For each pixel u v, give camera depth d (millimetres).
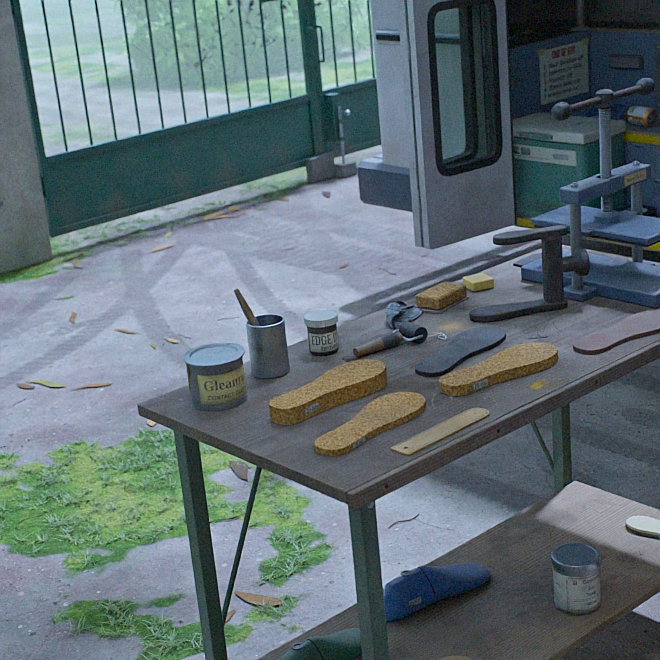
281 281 5597
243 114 6861
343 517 3572
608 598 2673
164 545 3516
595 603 2628
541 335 2503
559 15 5282
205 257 6040
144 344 5010
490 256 5663
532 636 2571
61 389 4650
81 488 3888
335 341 2507
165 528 3591
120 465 4013
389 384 2343
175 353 4888
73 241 6510
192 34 10580
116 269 5986
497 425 2153
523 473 3721
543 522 2988
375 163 5121
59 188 6255
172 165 6650
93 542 3569
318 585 3253
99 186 6396
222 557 3427
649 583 2712
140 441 4156
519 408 2197
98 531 3619
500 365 2327
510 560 2845
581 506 3042
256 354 2409
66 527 3665
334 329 2500
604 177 2664
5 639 3154
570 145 4455
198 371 2282
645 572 2753
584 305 2638
